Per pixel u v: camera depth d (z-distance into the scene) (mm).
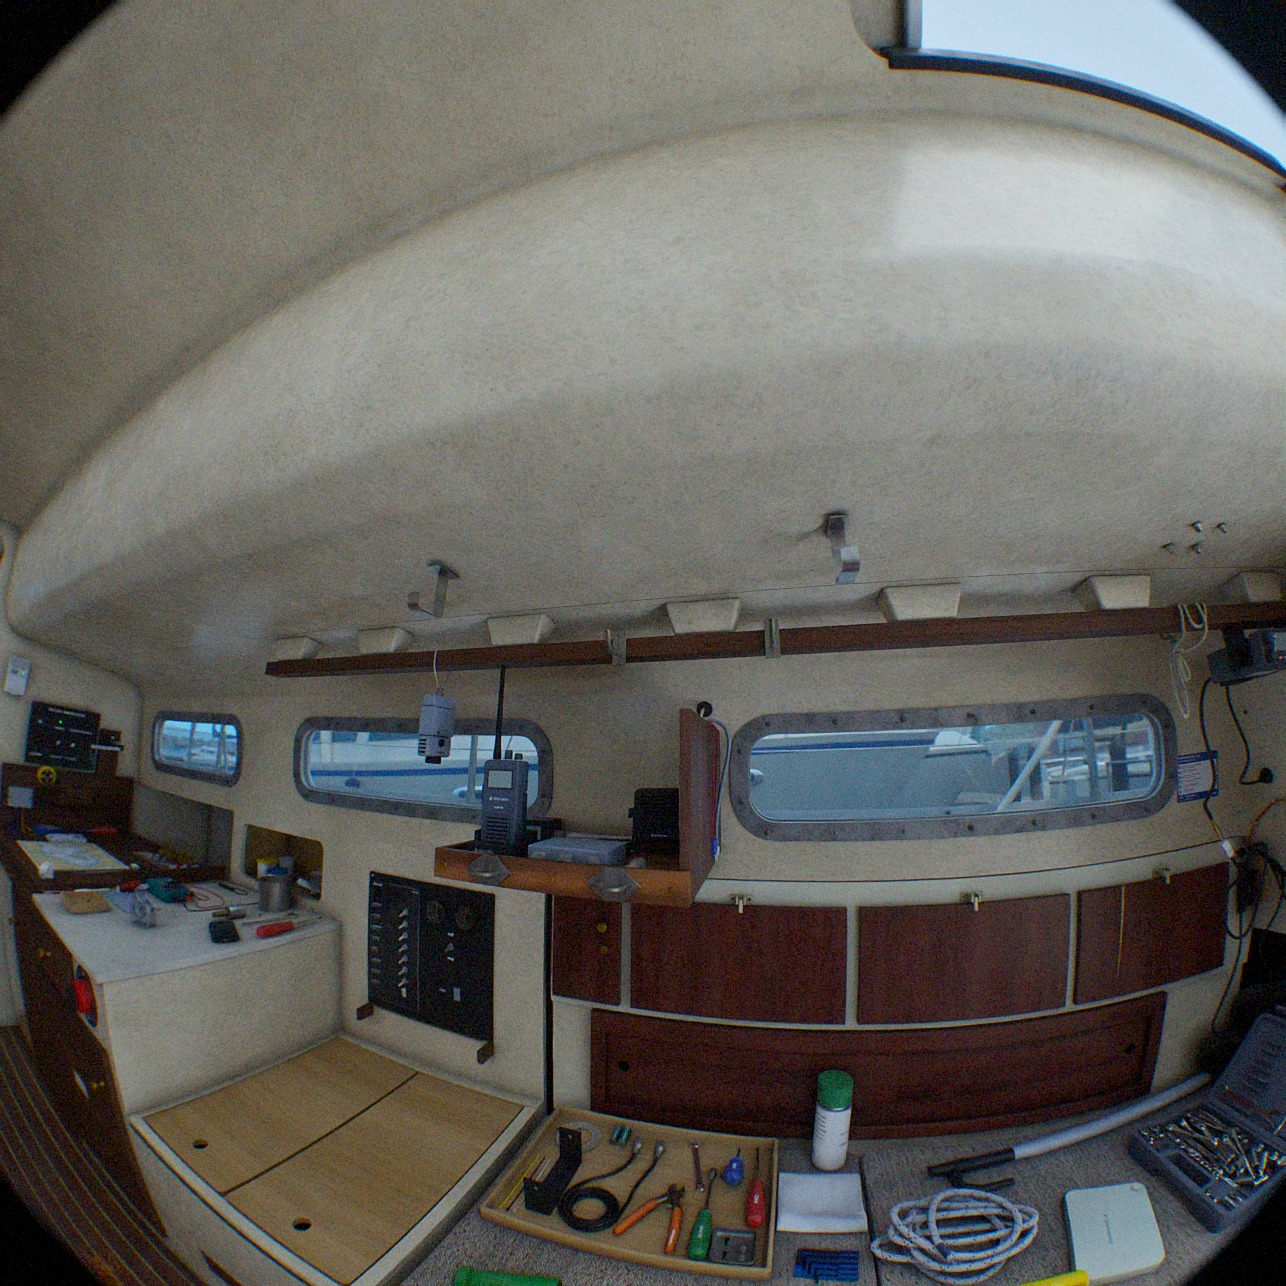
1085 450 355
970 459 395
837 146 340
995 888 745
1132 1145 386
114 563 654
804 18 262
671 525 534
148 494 580
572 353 384
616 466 445
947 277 299
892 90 318
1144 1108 455
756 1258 421
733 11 265
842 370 344
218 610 811
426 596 735
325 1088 748
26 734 1059
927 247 300
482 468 458
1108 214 257
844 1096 642
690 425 400
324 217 459
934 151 313
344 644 978
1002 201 287
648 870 532
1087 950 646
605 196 399
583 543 577
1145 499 397
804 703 898
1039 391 318
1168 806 664
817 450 408
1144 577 535
